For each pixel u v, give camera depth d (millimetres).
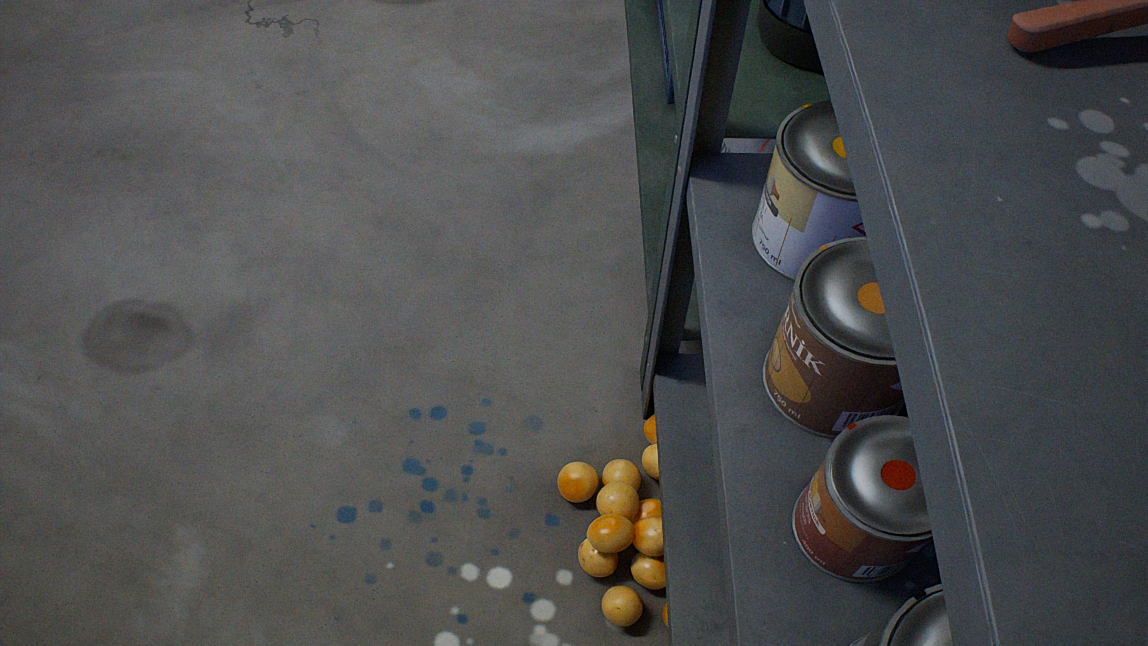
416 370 1259
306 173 1453
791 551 618
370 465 1179
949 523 262
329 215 1406
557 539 1130
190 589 1078
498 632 1064
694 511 1019
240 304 1312
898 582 606
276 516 1136
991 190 315
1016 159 324
